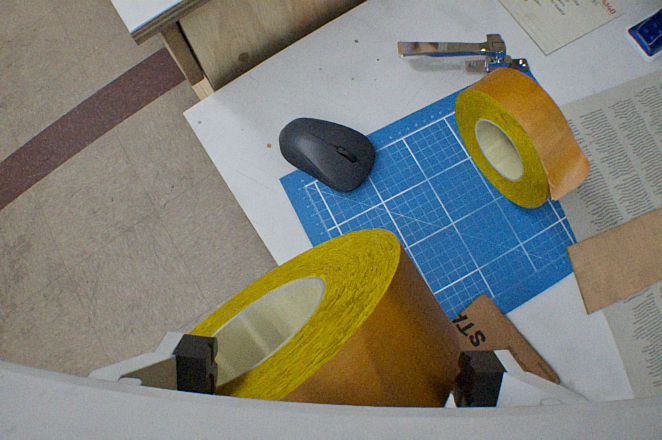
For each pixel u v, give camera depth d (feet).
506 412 0.312
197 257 4.319
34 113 5.067
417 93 1.769
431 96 1.758
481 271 1.538
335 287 0.555
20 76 5.273
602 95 1.668
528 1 1.829
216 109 1.857
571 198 1.562
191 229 4.405
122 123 4.848
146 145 4.730
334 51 1.868
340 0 1.912
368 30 1.879
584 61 1.722
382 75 1.809
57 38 5.361
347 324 0.453
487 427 0.294
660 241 1.461
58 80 5.155
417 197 1.642
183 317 4.173
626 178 1.557
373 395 0.427
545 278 1.499
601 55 1.720
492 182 1.604
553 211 1.561
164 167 4.629
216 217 4.408
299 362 0.443
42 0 5.621
